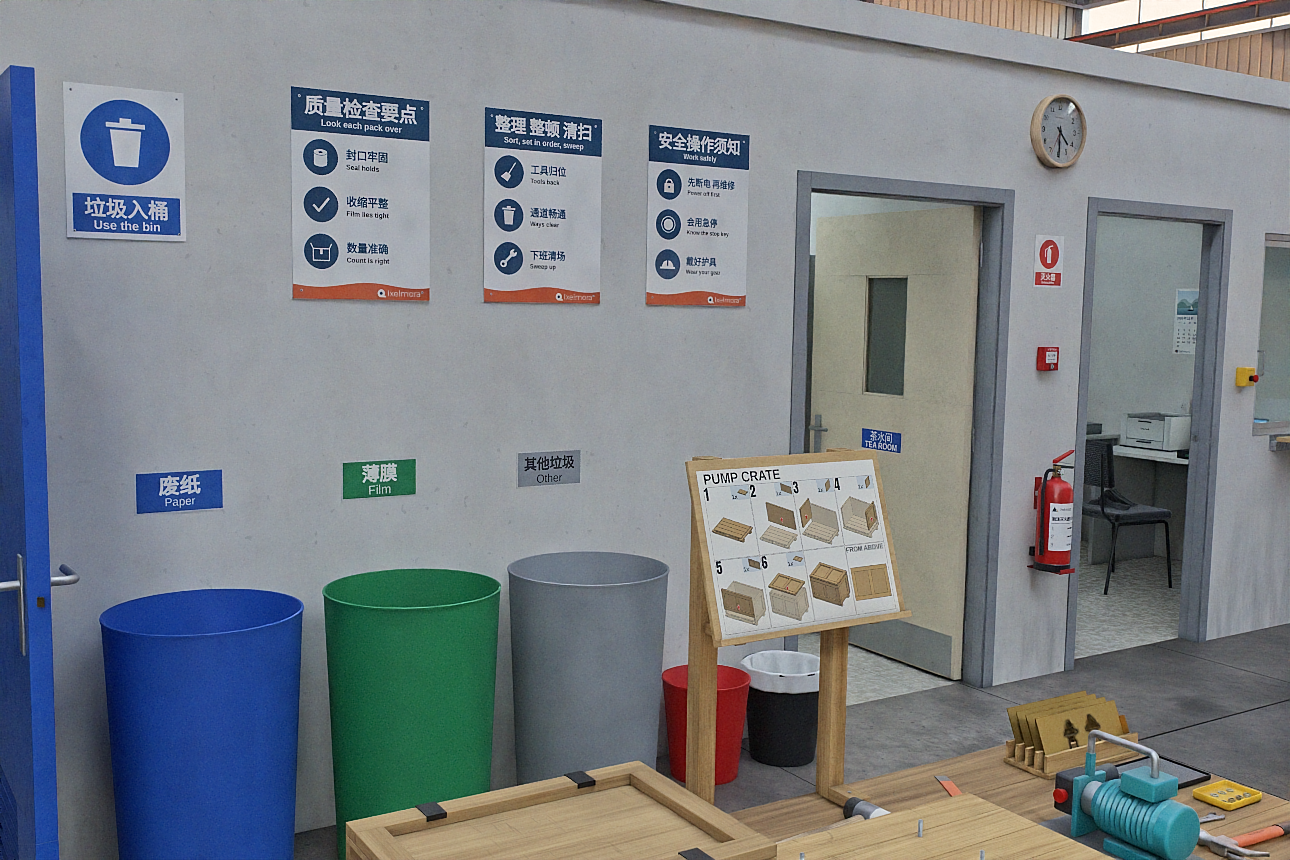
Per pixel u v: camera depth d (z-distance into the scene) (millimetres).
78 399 3320
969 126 4964
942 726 4812
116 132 3305
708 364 4398
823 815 2422
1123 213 5501
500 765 4103
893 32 4669
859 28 4581
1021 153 5135
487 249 3901
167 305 3418
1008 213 5115
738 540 2247
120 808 3173
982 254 5209
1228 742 4687
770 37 4409
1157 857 2192
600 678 3696
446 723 3427
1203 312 6009
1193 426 6077
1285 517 6411
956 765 2699
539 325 4029
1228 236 5919
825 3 4487
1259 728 4852
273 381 3591
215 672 3071
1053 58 5140
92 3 3250
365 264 3697
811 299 6217
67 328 3290
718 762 4168
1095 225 5407
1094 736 2317
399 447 3813
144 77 3333
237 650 3092
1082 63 5236
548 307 4040
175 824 3103
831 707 2483
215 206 3460
